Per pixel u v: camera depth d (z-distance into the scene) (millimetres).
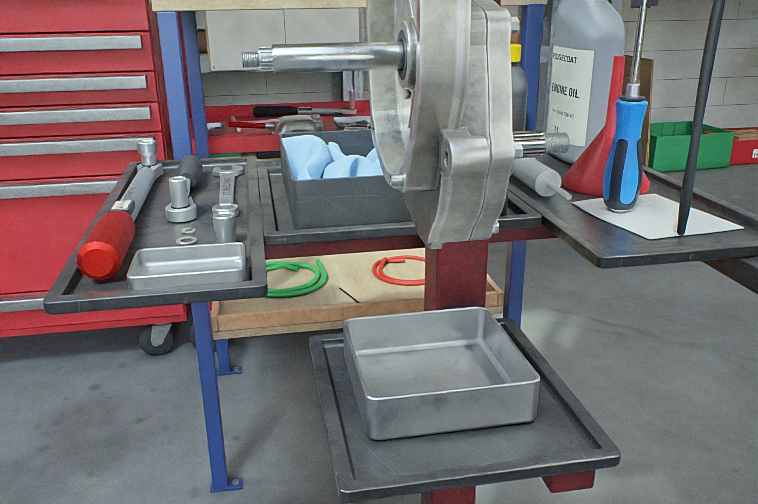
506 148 404
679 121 3713
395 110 505
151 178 829
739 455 1281
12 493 1205
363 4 960
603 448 442
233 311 1191
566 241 660
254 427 1378
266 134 1614
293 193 673
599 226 701
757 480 1216
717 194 2853
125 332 1765
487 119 401
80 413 1430
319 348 568
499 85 400
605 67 874
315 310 1140
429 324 570
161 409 1441
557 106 946
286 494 1196
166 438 1348
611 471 1243
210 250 611
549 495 1186
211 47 2764
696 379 1527
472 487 746
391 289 1270
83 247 563
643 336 1715
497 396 464
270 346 1688
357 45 420
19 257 1459
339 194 677
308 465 1267
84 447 1324
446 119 376
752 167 3261
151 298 537
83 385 1531
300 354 1650
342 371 548
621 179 712
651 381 1522
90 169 1422
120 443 1334
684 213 568
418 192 467
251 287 549
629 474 1235
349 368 528
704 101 524
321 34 2822
